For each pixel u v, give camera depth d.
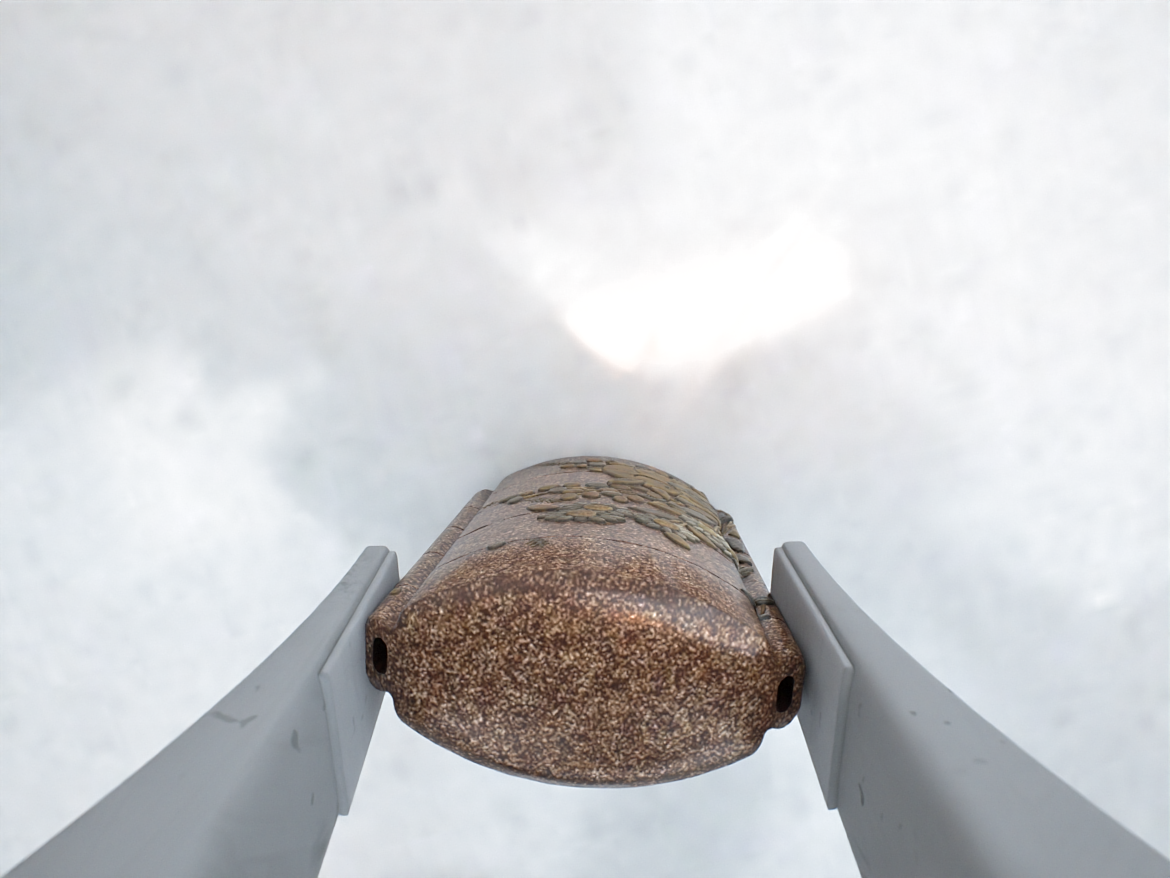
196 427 0.182
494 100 0.169
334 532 0.184
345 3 0.168
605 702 0.096
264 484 0.183
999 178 0.167
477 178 0.172
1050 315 0.170
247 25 0.169
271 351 0.179
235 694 0.083
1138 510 0.175
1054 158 0.166
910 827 0.073
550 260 0.173
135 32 0.170
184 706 0.192
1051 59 0.163
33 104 0.173
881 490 0.177
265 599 0.187
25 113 0.174
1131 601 0.178
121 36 0.171
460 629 0.096
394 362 0.178
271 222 0.175
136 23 0.170
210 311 0.178
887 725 0.080
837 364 0.174
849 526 0.179
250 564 0.186
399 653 0.098
